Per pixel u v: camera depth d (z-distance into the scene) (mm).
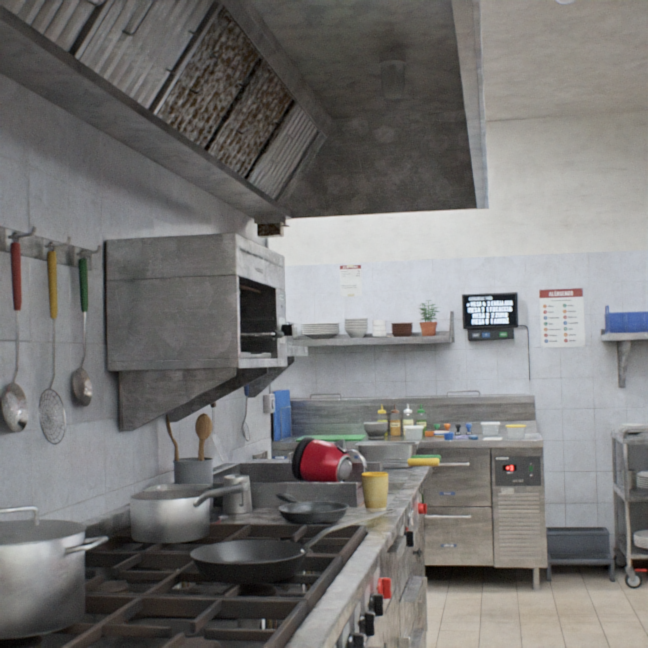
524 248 6072
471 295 6046
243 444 3867
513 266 6080
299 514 2548
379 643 2351
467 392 6102
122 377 2607
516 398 5748
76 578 1545
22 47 1859
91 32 2100
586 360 5971
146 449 2798
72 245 2339
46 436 2177
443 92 3778
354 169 4137
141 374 2597
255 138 3403
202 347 2465
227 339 2453
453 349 6130
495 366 6075
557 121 6065
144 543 2343
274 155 3719
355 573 1960
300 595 2465
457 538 5341
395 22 2978
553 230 6042
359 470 3456
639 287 5928
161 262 2496
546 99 5657
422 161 4083
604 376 5946
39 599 1478
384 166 4113
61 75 2047
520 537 5279
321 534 1931
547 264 6040
